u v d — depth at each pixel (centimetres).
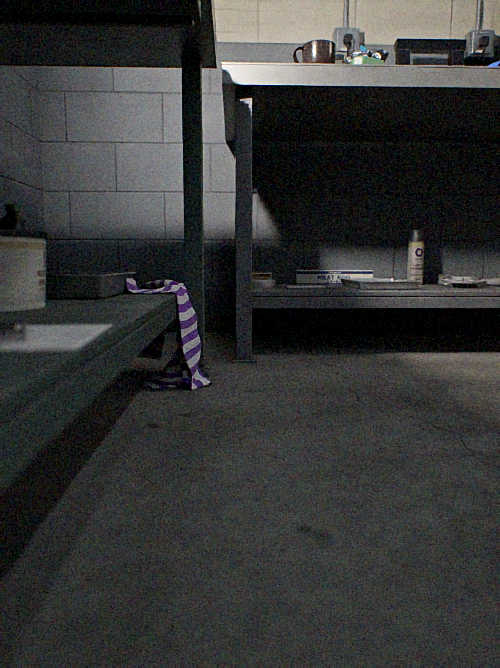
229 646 42.3
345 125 190.2
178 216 220.6
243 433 94.4
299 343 197.4
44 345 46.8
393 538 58.8
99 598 48.2
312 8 210.8
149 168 217.4
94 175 217.1
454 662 40.6
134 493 70.0
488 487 72.1
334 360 163.8
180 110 214.6
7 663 40.4
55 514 64.1
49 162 215.7
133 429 96.5
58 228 219.6
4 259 75.7
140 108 214.0
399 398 118.7
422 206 223.4
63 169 216.3
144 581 50.8
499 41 215.0
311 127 193.1
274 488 71.6
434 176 221.8
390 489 71.4
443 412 107.7
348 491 70.7
